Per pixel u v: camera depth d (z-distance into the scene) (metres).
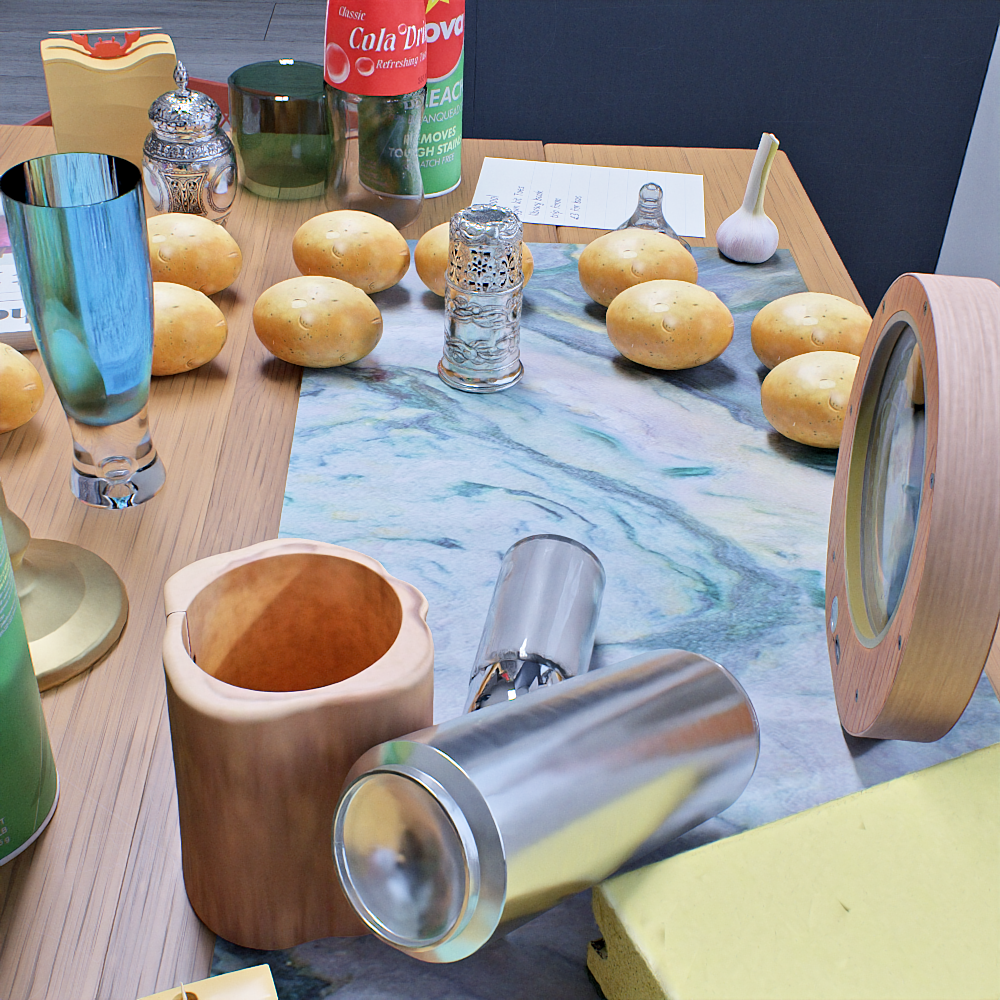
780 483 0.616
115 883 0.426
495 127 1.548
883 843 0.396
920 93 1.546
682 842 0.447
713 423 0.653
